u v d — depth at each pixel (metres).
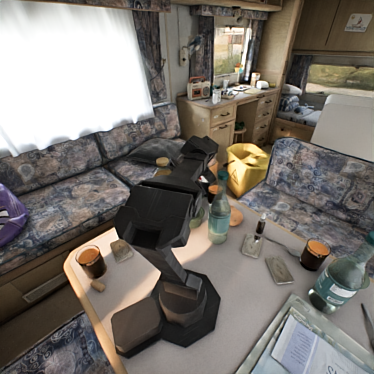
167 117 1.920
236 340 0.526
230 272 0.677
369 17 2.166
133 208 0.274
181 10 1.763
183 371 0.479
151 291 0.628
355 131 1.694
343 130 1.733
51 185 1.453
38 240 1.094
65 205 1.294
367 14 2.167
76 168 1.520
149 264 0.702
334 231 1.150
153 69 1.725
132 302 0.602
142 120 1.758
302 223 1.198
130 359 0.497
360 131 1.677
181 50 1.893
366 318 0.568
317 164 1.180
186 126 2.206
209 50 2.028
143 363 0.491
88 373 0.683
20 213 1.122
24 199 1.326
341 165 1.095
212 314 0.566
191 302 0.522
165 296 0.534
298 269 0.684
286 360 0.481
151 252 0.271
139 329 0.499
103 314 0.576
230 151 2.078
